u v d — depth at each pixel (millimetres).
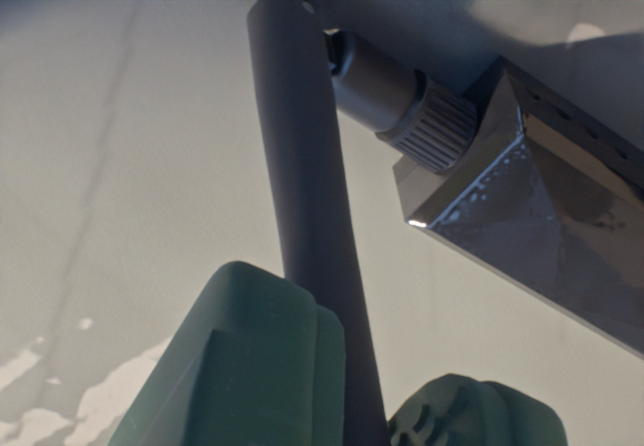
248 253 228
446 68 211
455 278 236
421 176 213
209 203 222
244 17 203
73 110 209
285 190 168
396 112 201
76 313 232
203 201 221
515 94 203
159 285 231
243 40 205
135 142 214
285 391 123
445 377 149
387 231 228
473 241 212
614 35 211
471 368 248
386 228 228
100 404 245
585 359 250
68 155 214
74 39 202
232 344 125
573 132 208
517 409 139
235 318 131
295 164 170
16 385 241
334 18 204
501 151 203
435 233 210
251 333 128
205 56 206
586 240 212
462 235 211
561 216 209
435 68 211
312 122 175
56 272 227
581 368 251
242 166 218
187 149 215
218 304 136
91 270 227
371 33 206
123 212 221
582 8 207
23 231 222
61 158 214
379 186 223
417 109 202
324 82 183
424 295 237
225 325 131
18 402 243
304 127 174
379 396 145
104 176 217
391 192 224
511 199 207
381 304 238
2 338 234
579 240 212
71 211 220
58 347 236
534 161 204
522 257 214
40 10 199
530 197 207
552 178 206
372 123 203
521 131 201
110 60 205
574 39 210
